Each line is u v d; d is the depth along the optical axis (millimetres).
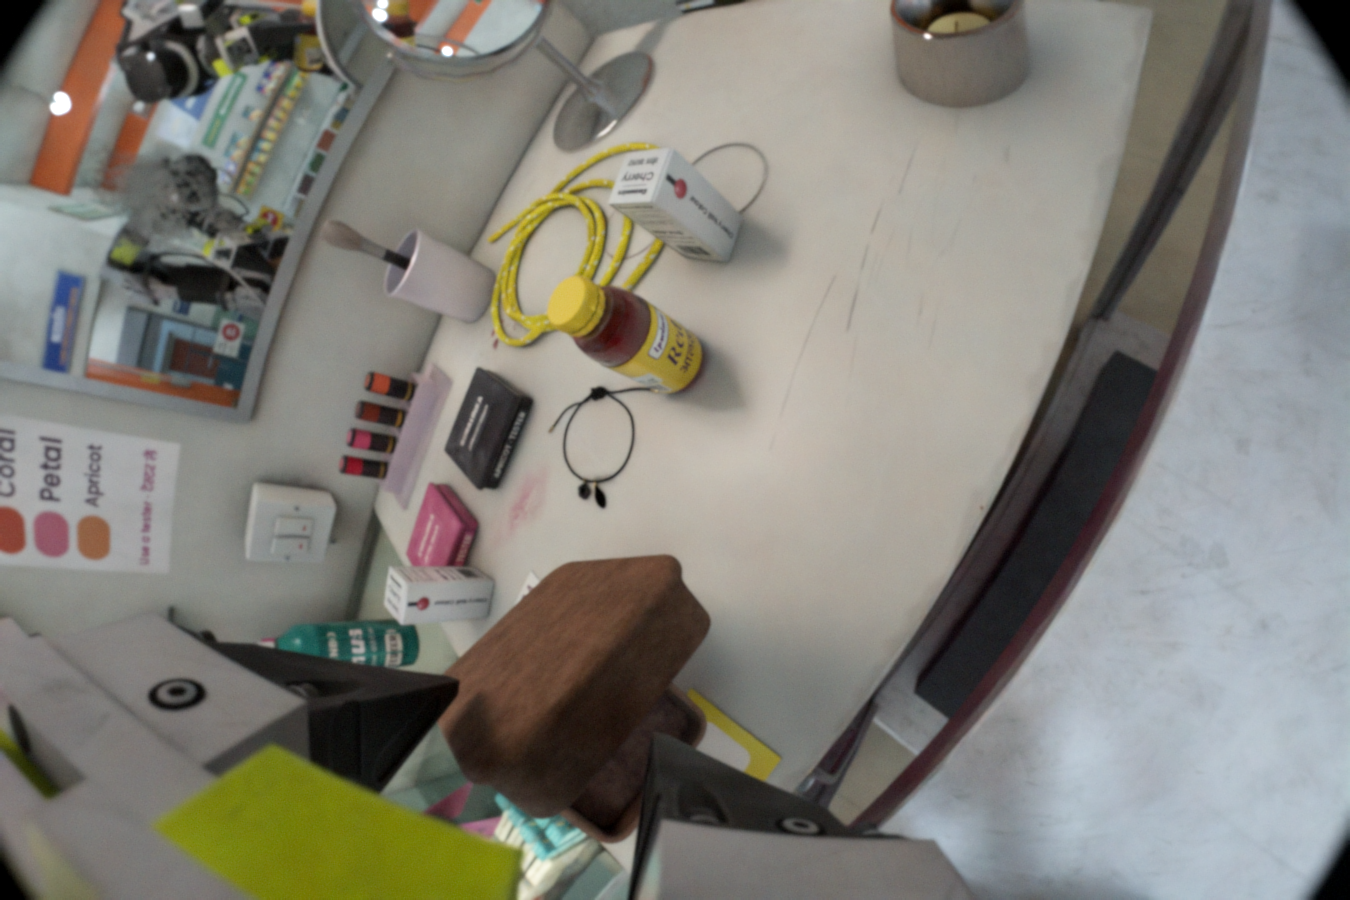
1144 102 690
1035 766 129
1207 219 620
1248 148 98
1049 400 832
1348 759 59
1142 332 622
